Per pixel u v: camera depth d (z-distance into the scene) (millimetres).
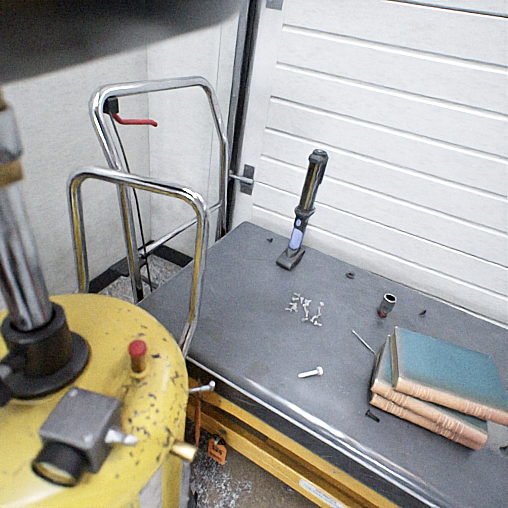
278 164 1213
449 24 844
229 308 854
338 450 637
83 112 1130
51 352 362
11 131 249
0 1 102
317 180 894
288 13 980
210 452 955
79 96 1095
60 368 383
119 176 511
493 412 603
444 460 624
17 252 296
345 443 628
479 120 907
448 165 987
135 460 363
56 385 373
